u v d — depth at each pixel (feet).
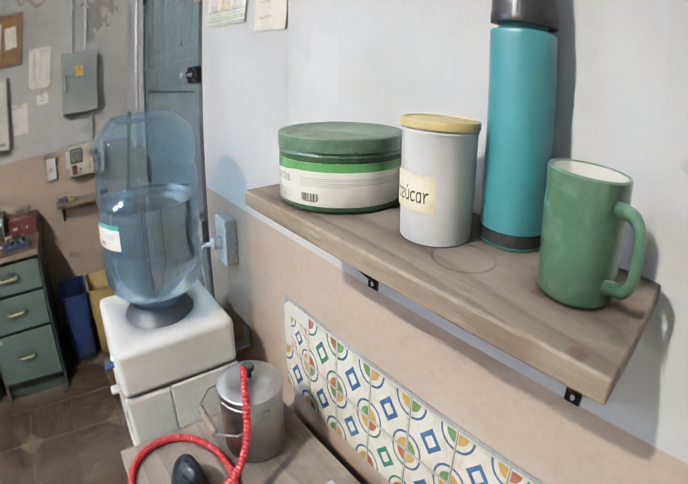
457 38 1.679
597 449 1.390
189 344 3.168
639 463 1.226
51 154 7.353
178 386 3.171
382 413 2.480
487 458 1.852
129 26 7.332
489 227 1.416
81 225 8.135
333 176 1.653
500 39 1.244
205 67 3.988
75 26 7.033
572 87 1.313
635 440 1.244
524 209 1.326
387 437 2.478
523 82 1.223
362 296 2.506
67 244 7.984
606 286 0.955
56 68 6.994
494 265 1.284
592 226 0.945
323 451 2.823
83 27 7.159
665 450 1.131
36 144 7.071
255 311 3.832
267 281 3.514
